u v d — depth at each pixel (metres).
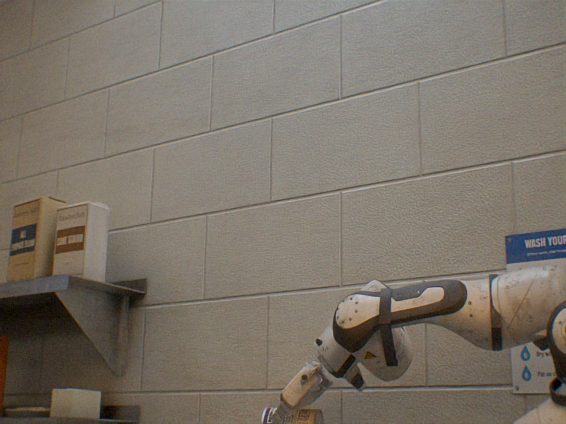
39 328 2.258
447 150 1.644
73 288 1.930
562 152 1.506
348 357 1.465
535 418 1.176
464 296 1.272
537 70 1.568
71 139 2.349
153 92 2.188
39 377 2.216
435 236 1.620
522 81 1.581
